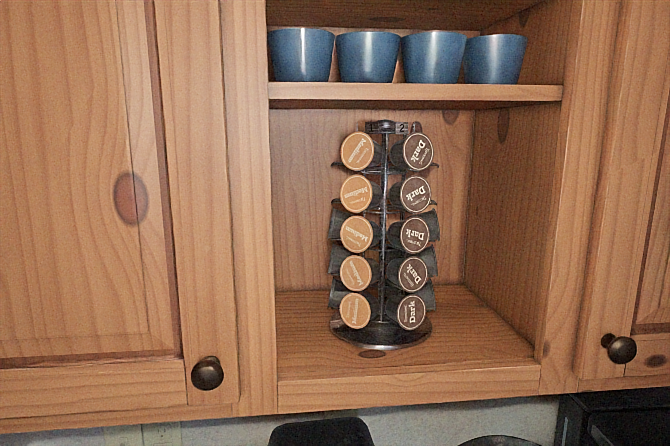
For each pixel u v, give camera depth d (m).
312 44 0.520
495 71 0.561
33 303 0.462
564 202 0.527
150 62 0.430
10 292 0.456
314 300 0.784
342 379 0.545
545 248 0.590
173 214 0.458
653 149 0.504
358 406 0.556
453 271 0.862
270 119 0.759
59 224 0.447
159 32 0.419
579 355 0.564
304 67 0.527
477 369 0.564
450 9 0.623
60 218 0.446
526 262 0.637
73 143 0.432
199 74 0.431
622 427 0.697
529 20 0.614
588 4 0.479
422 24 0.716
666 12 0.471
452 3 0.592
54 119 0.425
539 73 0.593
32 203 0.440
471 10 0.628
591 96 0.502
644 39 0.474
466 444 0.798
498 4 0.597
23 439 0.844
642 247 0.530
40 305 0.463
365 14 0.652
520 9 0.623
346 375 0.549
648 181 0.512
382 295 0.642
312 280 0.832
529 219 0.627
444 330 0.670
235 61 0.450
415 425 0.938
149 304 0.479
